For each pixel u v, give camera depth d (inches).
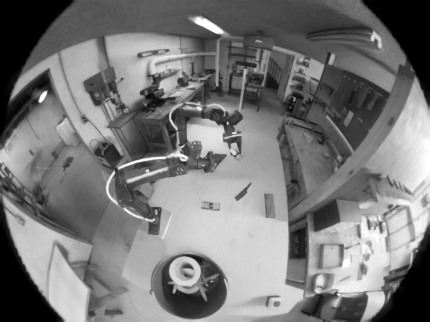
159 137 83.34
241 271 20.73
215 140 47.48
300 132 55.64
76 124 29.53
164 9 18.89
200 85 101.47
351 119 34.98
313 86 129.91
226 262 22.15
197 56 121.79
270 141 48.68
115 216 54.02
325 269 18.03
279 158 42.59
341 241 22.10
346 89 34.72
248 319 25.69
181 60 94.44
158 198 31.43
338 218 18.84
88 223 46.84
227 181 35.88
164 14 23.43
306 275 18.70
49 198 45.73
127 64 44.44
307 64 106.43
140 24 26.60
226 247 24.40
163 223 26.68
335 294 18.25
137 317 20.34
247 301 15.84
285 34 43.67
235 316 27.36
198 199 31.99
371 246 16.19
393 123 5.06
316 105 68.15
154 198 31.32
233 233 26.55
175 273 14.27
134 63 48.71
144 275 18.21
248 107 141.63
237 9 23.08
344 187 18.14
